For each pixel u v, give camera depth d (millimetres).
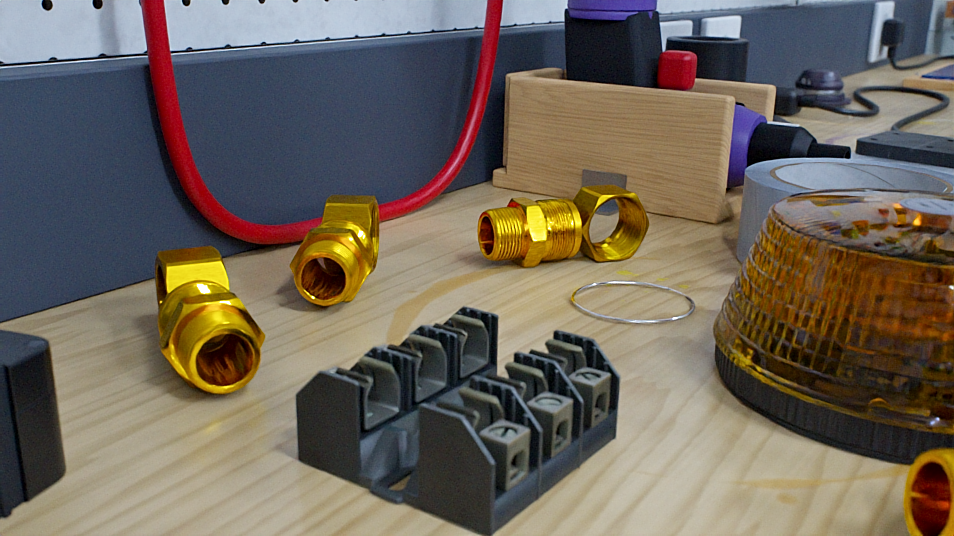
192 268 375
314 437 292
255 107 494
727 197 597
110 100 426
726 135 565
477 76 614
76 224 424
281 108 509
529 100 633
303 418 293
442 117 624
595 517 273
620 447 313
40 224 411
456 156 611
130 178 442
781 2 1182
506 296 451
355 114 556
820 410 314
